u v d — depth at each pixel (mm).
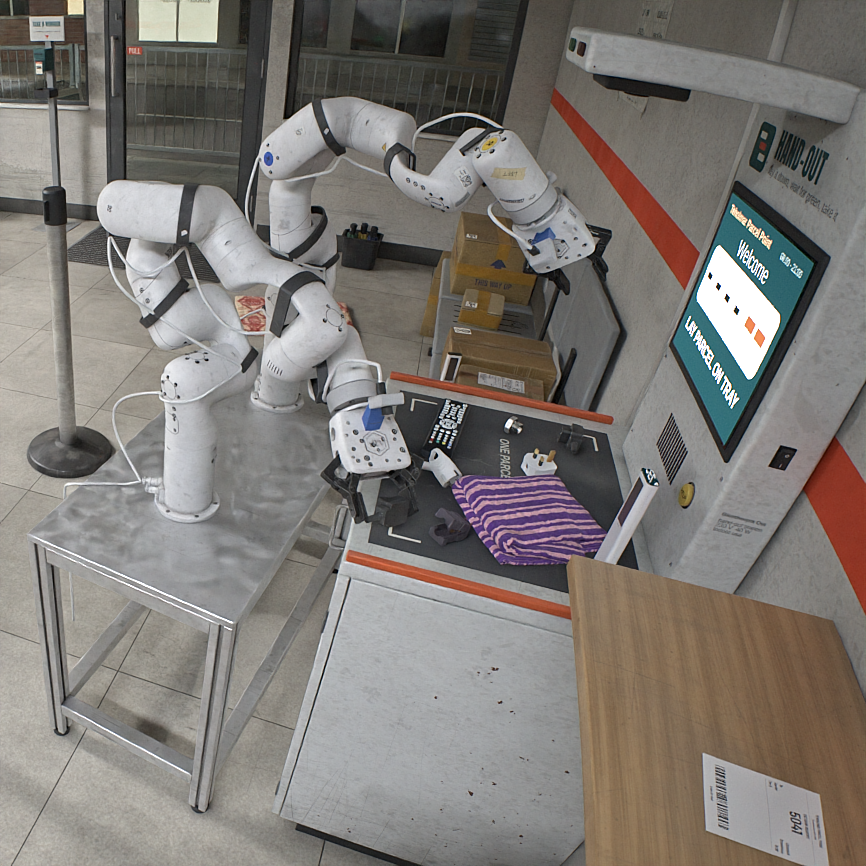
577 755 1025
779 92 627
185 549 1258
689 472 910
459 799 1196
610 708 581
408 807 1267
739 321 822
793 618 649
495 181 981
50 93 4241
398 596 996
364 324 3523
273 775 1592
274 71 3936
